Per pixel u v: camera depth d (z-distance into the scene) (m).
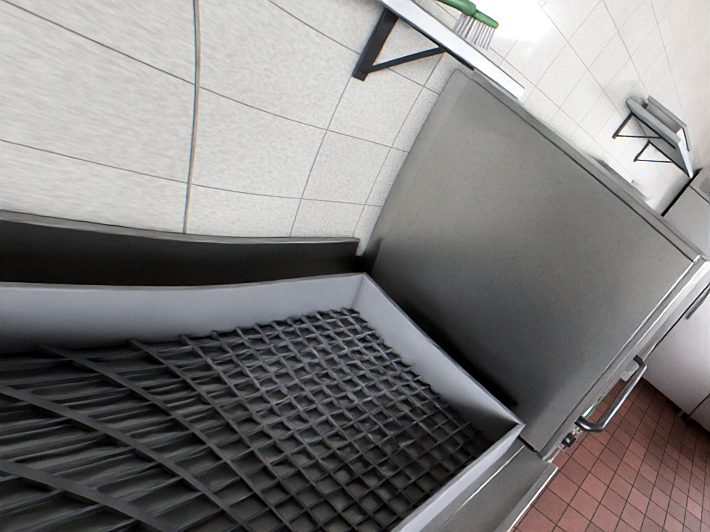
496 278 0.648
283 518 0.304
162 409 0.288
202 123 0.319
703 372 3.159
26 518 0.228
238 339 0.390
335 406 0.471
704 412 3.254
